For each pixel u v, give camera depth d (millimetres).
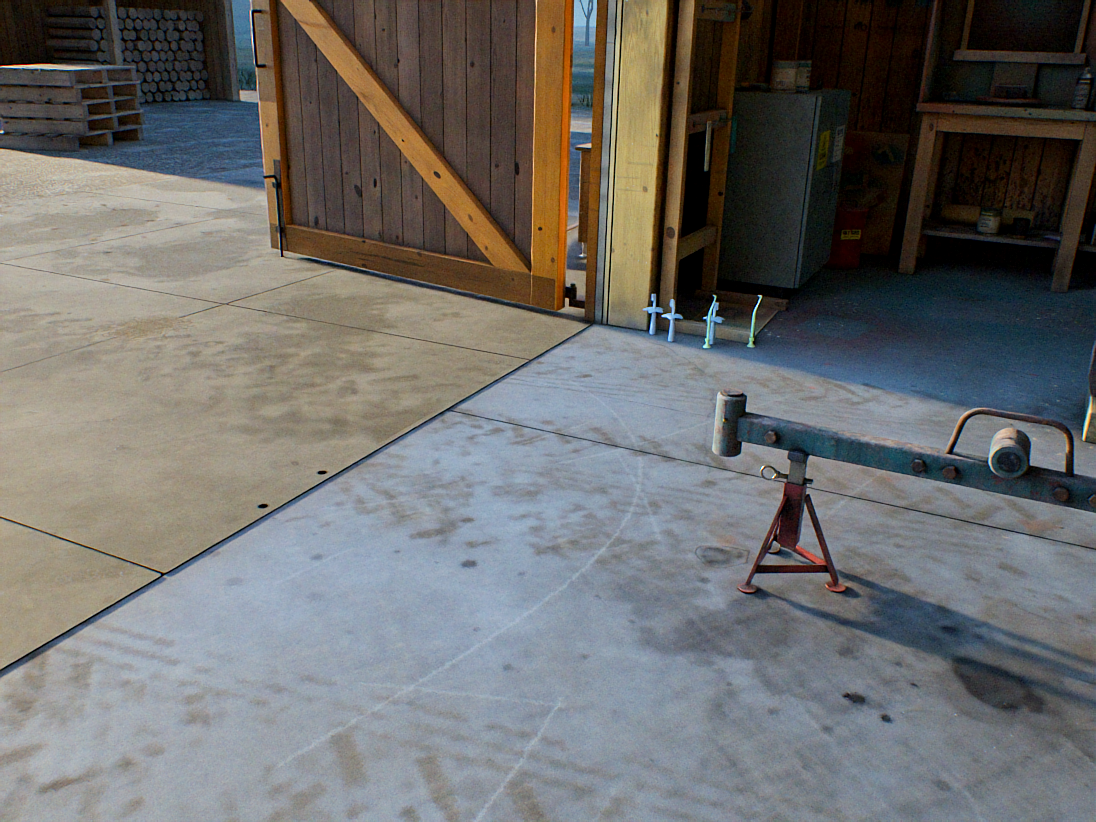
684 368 3539
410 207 4518
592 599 2072
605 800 1528
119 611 1985
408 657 1864
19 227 5631
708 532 2367
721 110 4091
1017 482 1873
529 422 3009
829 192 4476
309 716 1697
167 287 4431
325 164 4782
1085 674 1868
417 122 4346
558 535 2334
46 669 1802
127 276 4605
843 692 1797
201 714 1695
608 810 1508
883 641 1954
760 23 5254
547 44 3773
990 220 4936
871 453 1986
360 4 4353
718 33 4644
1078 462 2825
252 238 5505
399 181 4514
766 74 5544
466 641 1918
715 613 2034
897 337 3983
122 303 4159
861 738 1680
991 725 1720
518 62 3932
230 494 2487
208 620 1963
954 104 4749
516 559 2222
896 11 5237
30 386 3186
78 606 1993
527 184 4075
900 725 1714
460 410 3089
